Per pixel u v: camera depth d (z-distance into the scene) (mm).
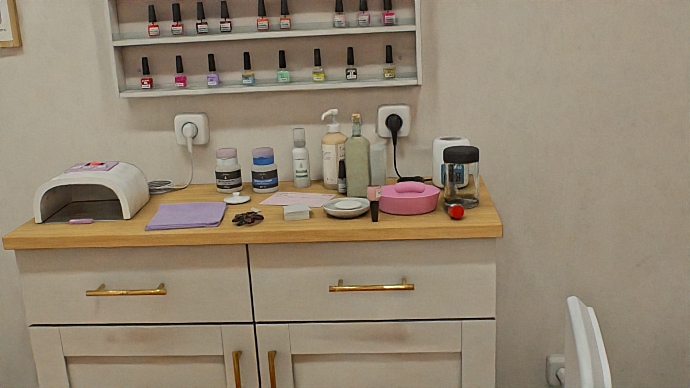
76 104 1831
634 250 1832
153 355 1559
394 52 1738
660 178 1779
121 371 1584
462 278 1464
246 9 1734
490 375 1517
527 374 1942
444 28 1721
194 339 1542
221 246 1482
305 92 1783
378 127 1761
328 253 1470
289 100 1791
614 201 1802
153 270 1506
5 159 1883
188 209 1587
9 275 1970
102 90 1817
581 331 1030
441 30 1722
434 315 1490
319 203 1609
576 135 1766
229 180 1730
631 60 1710
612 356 1912
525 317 1899
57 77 1816
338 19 1690
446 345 1506
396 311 1493
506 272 1870
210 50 1766
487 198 1583
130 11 1754
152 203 1685
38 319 1556
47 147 1866
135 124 1834
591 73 1724
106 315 1541
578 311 1094
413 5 1706
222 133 1825
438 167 1661
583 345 994
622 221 1814
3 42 1784
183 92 1745
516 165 1795
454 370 1528
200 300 1517
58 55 1801
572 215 1819
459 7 1706
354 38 1735
